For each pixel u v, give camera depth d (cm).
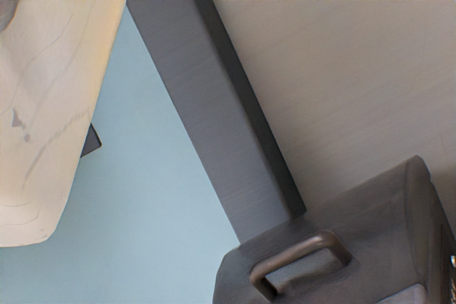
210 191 70.9
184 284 74.8
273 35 60.8
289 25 60.3
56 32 6.3
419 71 59.5
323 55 60.5
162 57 60.5
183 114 61.7
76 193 73.8
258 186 62.5
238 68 61.6
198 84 60.6
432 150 61.3
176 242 73.4
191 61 60.1
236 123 61.1
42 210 6.6
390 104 60.8
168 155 70.6
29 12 6.0
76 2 6.4
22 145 6.3
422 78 59.6
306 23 60.0
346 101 61.4
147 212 73.0
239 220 63.9
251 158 61.8
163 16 59.4
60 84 6.5
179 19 59.2
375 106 61.1
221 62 59.8
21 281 78.5
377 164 62.6
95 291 77.1
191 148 69.9
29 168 6.4
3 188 6.4
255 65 61.9
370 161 62.7
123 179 72.3
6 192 6.4
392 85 60.2
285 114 62.8
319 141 63.0
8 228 6.8
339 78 60.9
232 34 61.4
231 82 60.3
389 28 58.8
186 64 60.3
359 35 59.5
